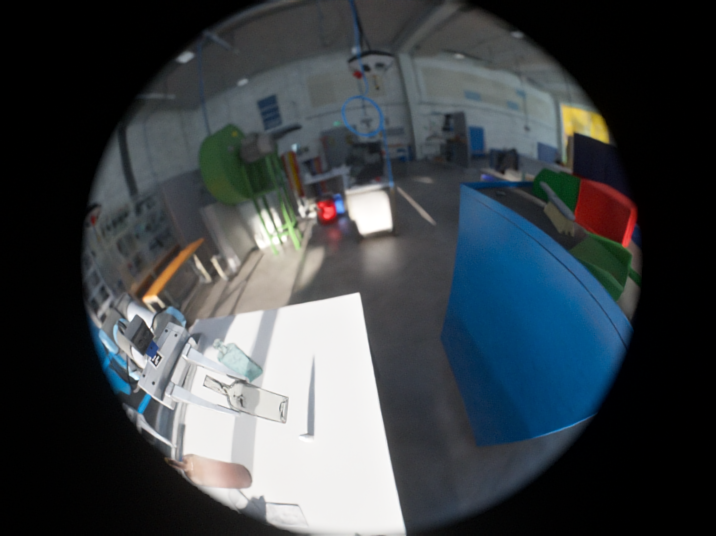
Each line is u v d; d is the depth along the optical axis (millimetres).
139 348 107
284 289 2132
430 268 1987
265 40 2864
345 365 492
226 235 2261
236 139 1960
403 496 438
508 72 5241
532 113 6767
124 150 1815
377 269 2138
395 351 1313
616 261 159
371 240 2678
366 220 2542
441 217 2912
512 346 426
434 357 1201
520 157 2698
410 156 8274
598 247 218
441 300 1612
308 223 3667
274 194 2957
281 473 226
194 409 340
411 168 6661
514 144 8367
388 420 900
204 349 568
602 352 104
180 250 4859
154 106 2417
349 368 483
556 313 258
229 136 1774
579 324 185
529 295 357
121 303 199
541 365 286
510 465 373
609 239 185
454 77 6130
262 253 3015
